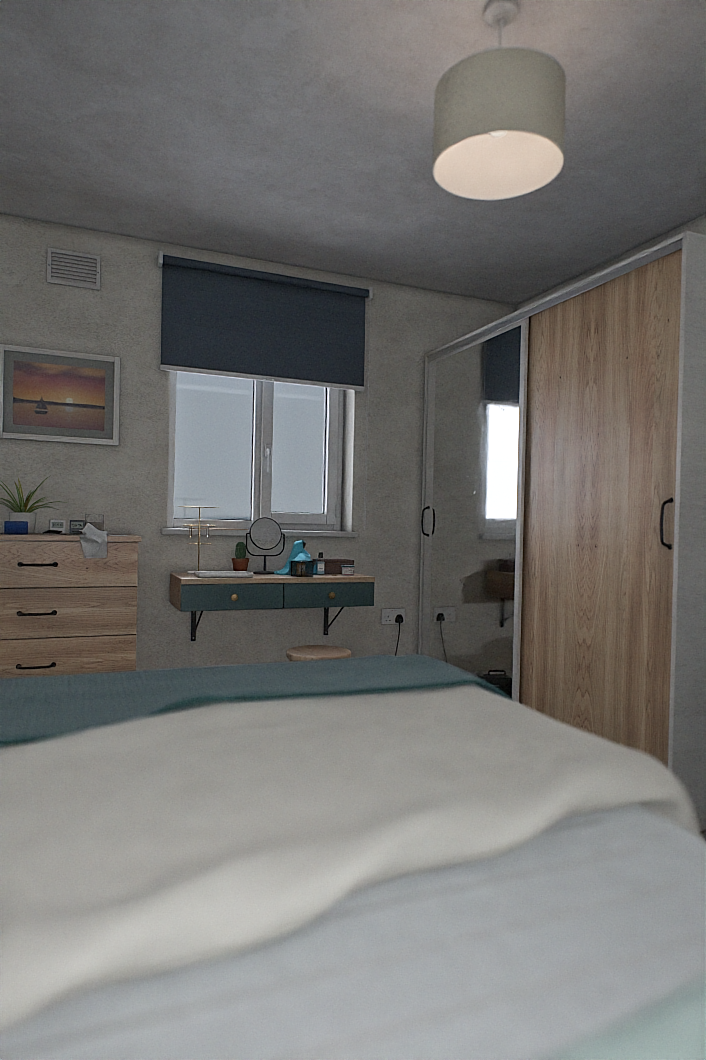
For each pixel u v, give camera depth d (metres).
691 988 0.423
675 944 0.683
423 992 0.605
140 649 3.310
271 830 0.785
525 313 3.012
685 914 0.738
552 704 2.848
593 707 2.623
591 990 0.613
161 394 3.326
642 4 1.748
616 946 0.678
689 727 2.255
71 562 2.759
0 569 2.660
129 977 0.570
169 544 3.354
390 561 3.831
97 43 1.937
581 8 1.766
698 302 2.235
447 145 1.690
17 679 1.561
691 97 2.117
